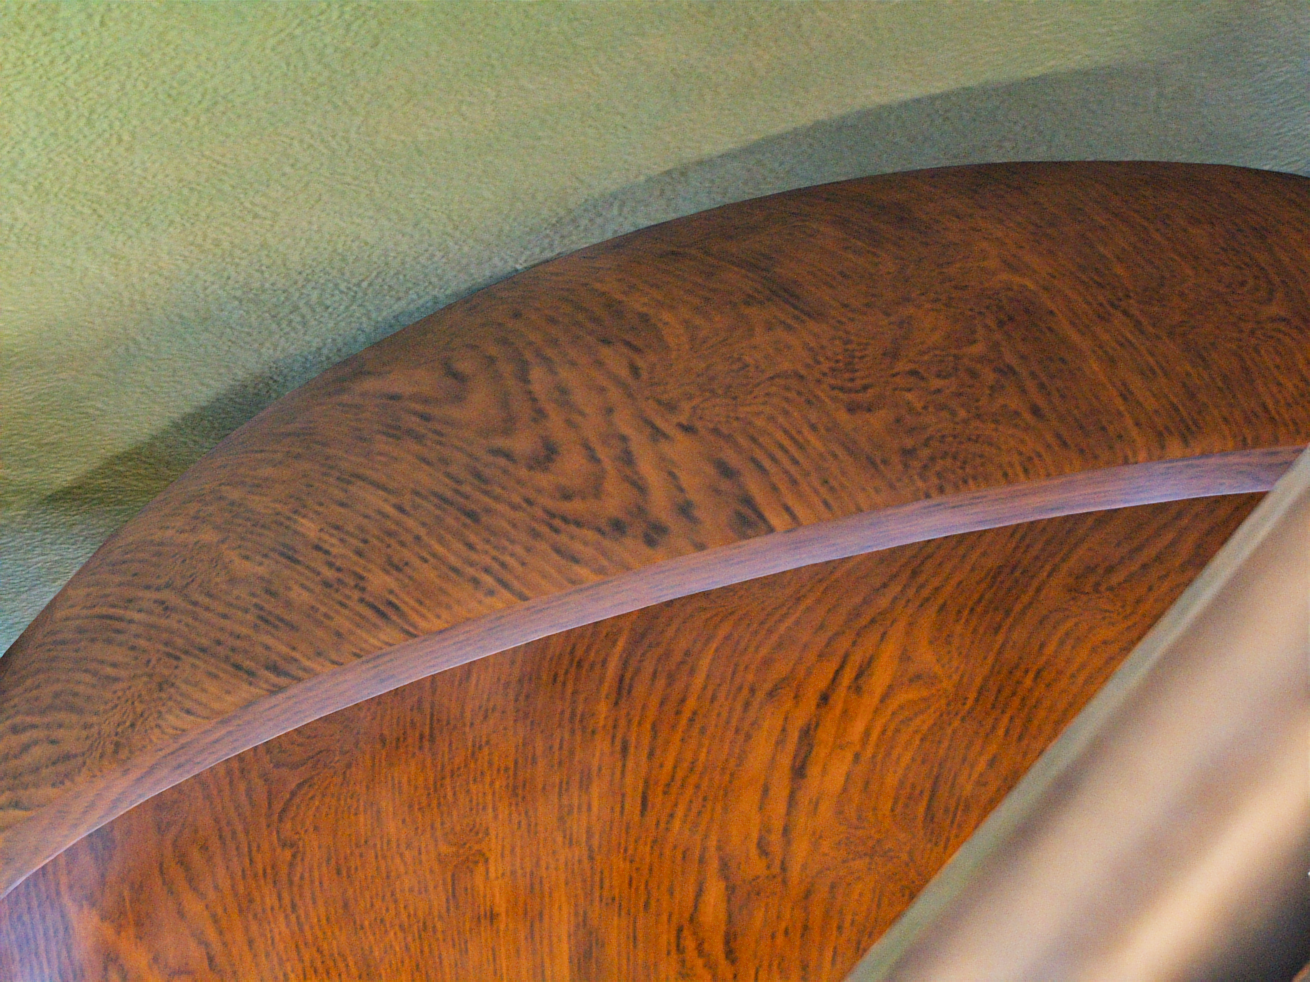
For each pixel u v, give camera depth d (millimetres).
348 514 272
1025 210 273
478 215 330
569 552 252
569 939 454
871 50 306
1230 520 388
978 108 319
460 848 439
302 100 305
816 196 292
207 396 363
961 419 246
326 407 296
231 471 299
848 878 453
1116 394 245
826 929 457
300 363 358
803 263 272
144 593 290
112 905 399
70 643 298
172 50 294
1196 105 322
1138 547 398
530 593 253
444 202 326
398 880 438
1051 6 301
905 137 323
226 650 272
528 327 283
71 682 291
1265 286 255
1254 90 320
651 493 252
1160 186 278
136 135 308
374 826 429
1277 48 312
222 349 352
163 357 353
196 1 287
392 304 346
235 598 275
